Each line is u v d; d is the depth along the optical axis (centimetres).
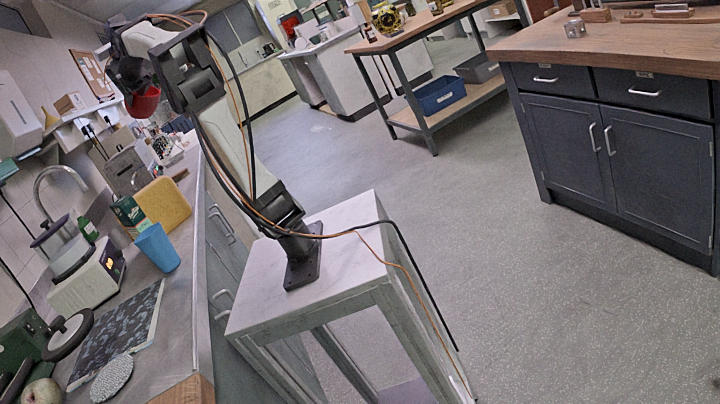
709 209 102.9
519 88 165.6
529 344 134.6
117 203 87.3
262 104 764.5
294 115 630.8
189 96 65.2
